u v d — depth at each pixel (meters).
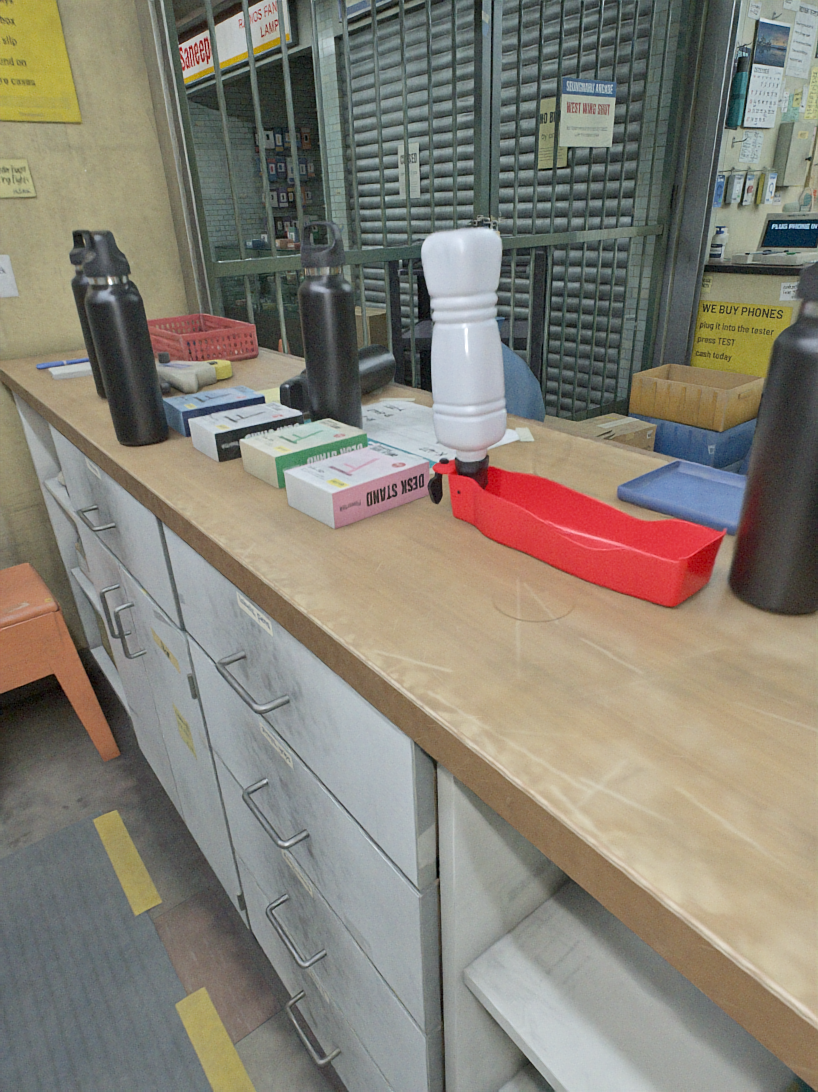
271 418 0.925
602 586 0.567
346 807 0.619
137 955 1.253
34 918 1.329
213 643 0.812
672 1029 0.541
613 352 3.508
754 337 2.984
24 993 1.200
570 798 0.369
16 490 1.757
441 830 0.522
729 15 2.620
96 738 1.680
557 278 3.647
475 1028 0.645
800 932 0.298
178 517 0.756
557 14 3.194
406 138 2.133
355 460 0.757
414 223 4.405
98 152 1.620
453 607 0.549
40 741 1.787
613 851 0.338
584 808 0.363
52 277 1.648
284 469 0.793
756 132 3.123
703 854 0.335
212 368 1.295
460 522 0.694
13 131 1.511
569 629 0.514
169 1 1.630
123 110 1.622
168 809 1.564
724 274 3.005
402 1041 0.695
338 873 0.696
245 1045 1.114
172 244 1.786
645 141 3.005
